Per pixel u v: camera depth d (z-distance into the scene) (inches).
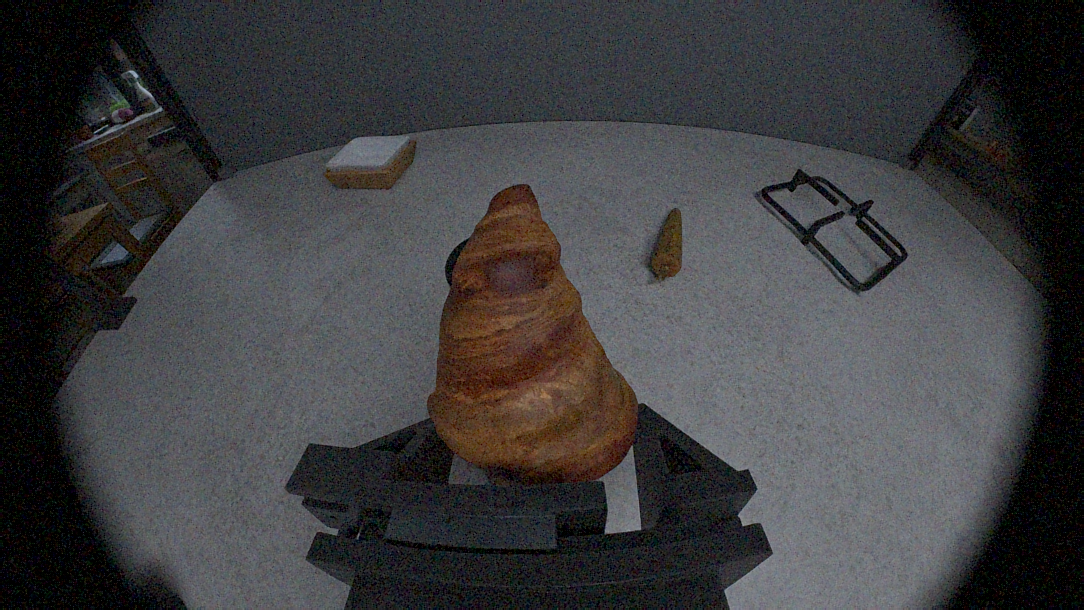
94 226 25.78
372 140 17.81
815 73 17.98
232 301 12.58
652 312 12.21
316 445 3.15
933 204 19.21
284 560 6.68
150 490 7.06
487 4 15.33
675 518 3.42
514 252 3.57
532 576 2.02
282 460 8.55
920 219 17.41
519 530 2.46
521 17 16.17
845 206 17.36
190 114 16.28
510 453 3.58
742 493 3.20
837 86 18.50
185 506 7.02
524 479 3.45
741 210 16.22
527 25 16.62
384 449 3.80
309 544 7.09
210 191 19.65
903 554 6.07
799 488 7.99
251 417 9.32
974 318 11.58
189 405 9.28
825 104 19.94
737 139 21.91
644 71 19.28
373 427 9.52
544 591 2.02
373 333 11.66
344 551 2.13
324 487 2.68
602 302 12.50
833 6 13.82
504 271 3.48
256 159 20.91
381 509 2.66
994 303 12.24
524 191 3.84
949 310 11.99
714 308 12.29
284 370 10.56
